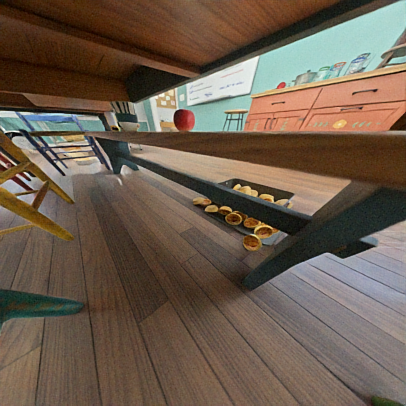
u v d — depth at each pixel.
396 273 0.371
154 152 2.474
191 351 0.241
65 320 0.281
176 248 0.453
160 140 0.239
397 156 0.068
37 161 1.771
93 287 0.341
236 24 0.186
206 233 0.518
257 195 0.771
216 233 0.518
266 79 1.571
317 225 0.157
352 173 0.083
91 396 0.201
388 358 0.233
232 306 0.303
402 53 0.895
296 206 0.700
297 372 0.220
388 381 0.212
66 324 0.276
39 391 0.205
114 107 0.401
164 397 0.200
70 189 0.915
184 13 0.168
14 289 0.337
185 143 0.191
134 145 3.687
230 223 0.562
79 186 0.964
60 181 1.062
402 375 0.217
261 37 0.212
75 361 0.231
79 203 0.737
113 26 0.189
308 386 0.208
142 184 0.996
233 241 0.480
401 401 0.196
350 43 1.075
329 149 0.085
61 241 0.483
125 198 0.790
